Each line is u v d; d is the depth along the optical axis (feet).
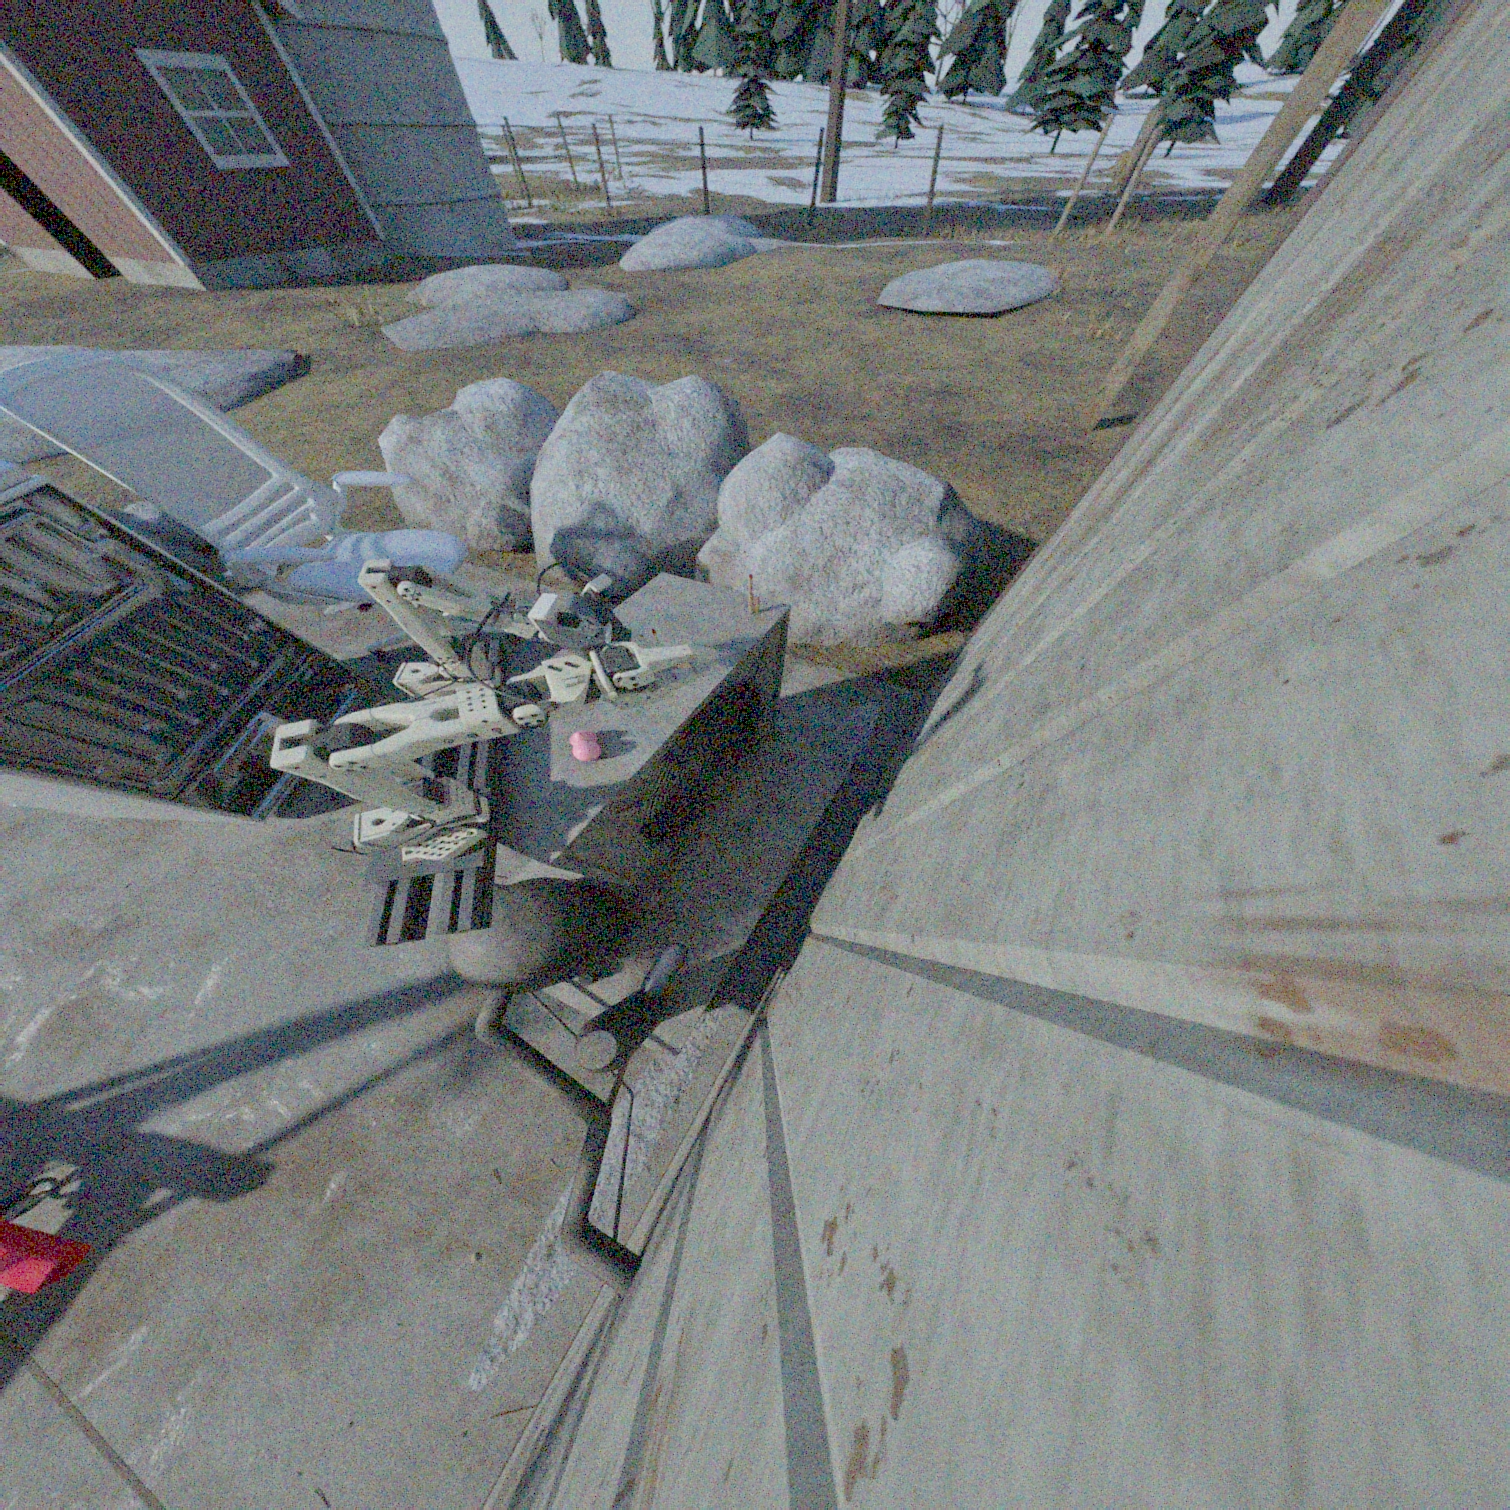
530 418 6.606
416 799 1.268
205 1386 2.393
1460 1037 0.258
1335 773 0.393
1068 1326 0.345
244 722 4.032
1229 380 1.316
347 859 4.121
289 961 3.616
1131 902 0.527
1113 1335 0.316
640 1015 2.404
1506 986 0.245
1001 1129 0.516
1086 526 2.061
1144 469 1.657
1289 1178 0.280
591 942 2.499
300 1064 3.217
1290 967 0.343
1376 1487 0.201
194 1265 2.648
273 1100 3.098
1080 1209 0.385
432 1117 3.045
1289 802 0.417
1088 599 1.386
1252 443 0.931
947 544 5.117
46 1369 2.426
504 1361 2.441
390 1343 2.478
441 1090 3.130
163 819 4.205
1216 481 1.004
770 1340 0.704
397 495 7.015
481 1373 2.417
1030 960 0.657
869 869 2.223
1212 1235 0.298
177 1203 2.801
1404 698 0.376
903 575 4.985
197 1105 3.082
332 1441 2.293
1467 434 0.464
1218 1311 0.276
